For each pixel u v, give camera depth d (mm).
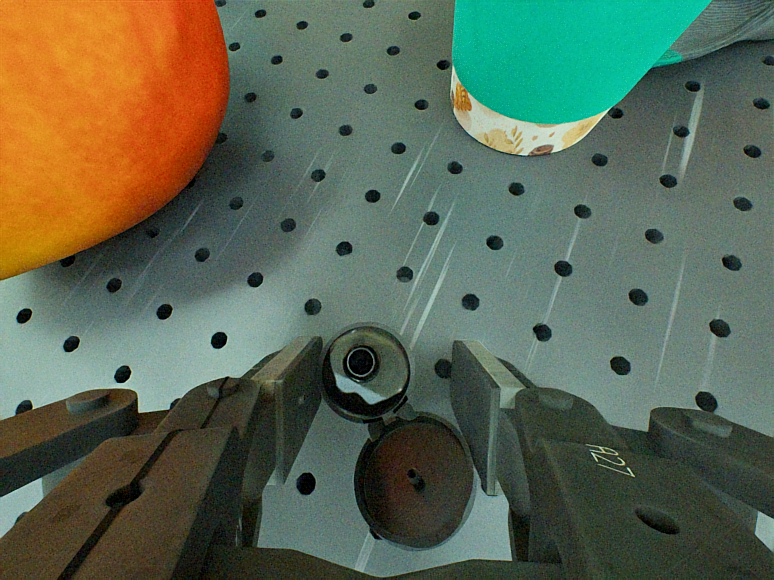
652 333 104
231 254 123
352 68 148
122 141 76
